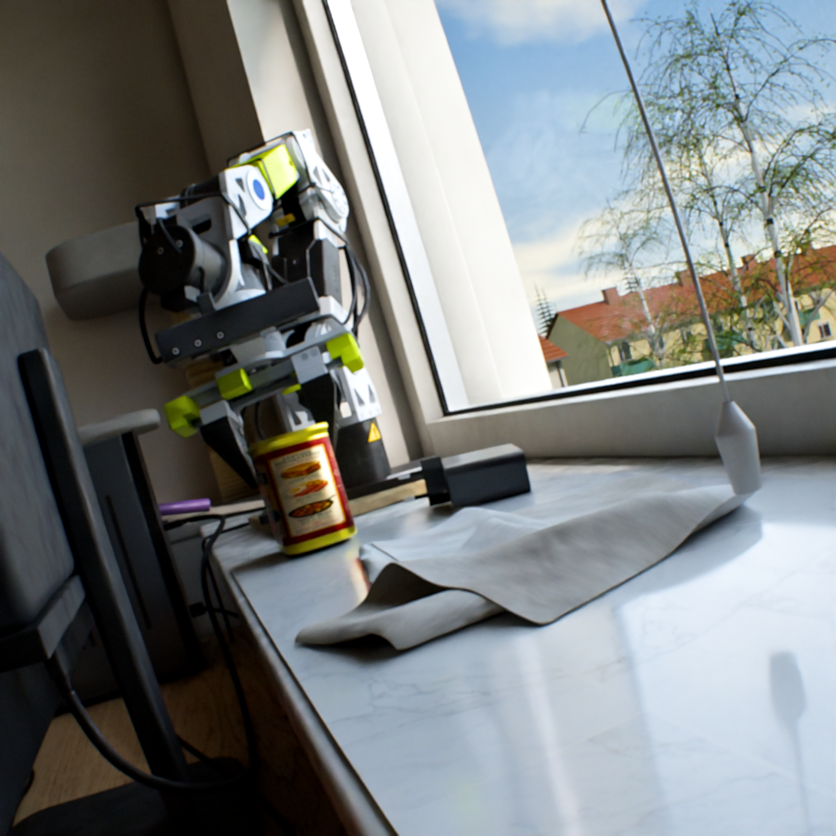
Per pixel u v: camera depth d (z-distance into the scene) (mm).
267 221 894
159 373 1629
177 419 674
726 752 167
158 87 1627
